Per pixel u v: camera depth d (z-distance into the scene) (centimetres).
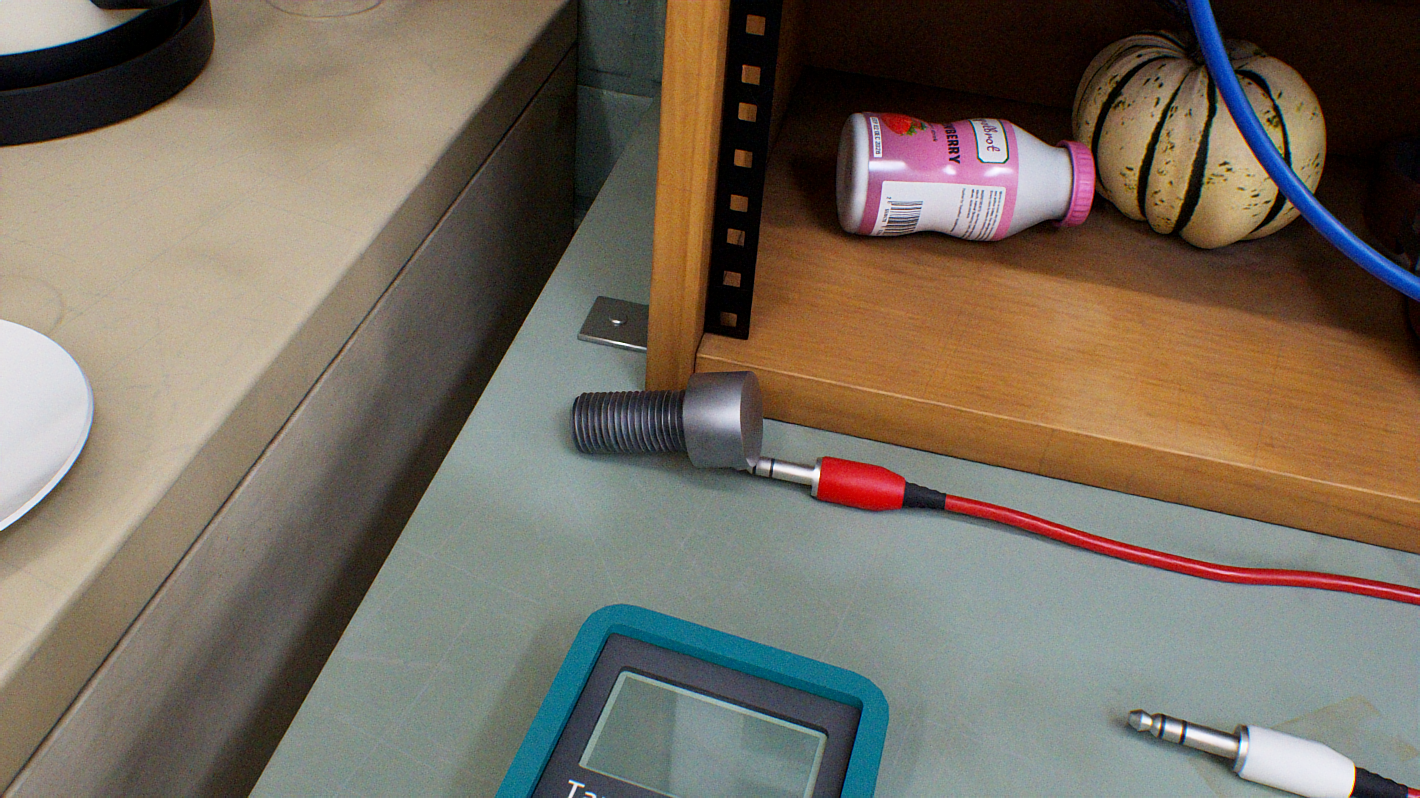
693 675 35.8
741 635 41.5
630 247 59.7
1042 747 38.9
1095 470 48.2
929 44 69.6
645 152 67.2
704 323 50.7
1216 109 55.2
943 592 43.7
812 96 68.8
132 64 57.9
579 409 46.9
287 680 52.0
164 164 56.0
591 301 55.9
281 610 50.3
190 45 61.1
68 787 38.0
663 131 45.1
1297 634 43.4
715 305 50.0
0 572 37.0
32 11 55.0
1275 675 41.9
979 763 38.3
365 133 59.7
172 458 41.4
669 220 46.7
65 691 37.1
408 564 42.9
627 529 45.0
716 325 50.4
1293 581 44.9
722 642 36.4
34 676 35.5
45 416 40.5
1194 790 38.1
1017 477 48.7
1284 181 33.5
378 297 54.7
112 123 58.6
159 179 55.0
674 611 42.1
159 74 59.3
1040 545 45.9
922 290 54.4
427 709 38.3
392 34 68.7
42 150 56.2
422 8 71.7
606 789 32.7
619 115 80.1
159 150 57.0
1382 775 39.0
